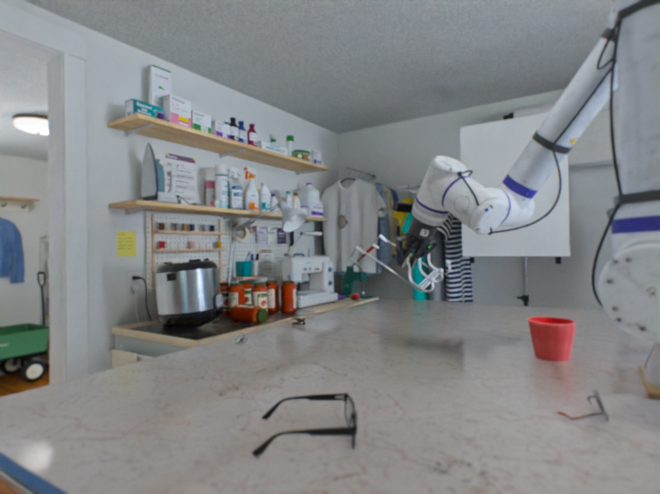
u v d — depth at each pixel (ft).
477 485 1.637
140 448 1.988
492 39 6.494
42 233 14.483
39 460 1.897
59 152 5.702
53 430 2.210
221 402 2.561
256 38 6.335
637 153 2.265
